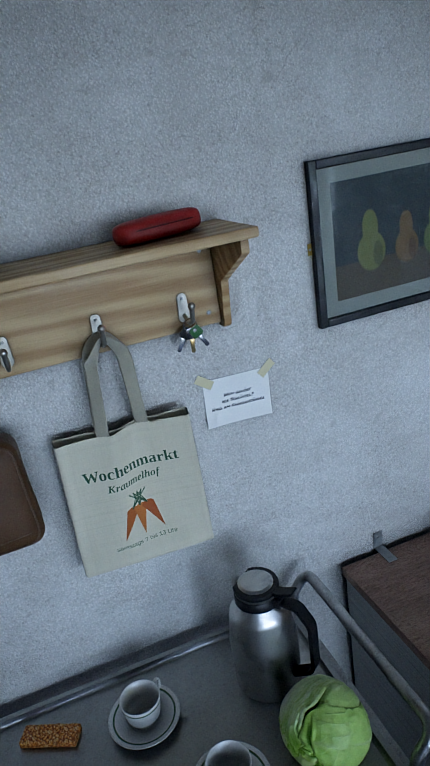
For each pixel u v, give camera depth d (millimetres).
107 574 1267
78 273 870
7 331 1024
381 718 1507
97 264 875
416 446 1456
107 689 1279
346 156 1139
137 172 1033
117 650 1339
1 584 1190
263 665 1143
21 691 1285
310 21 1054
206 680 1260
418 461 1473
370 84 1128
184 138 1042
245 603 1128
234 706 1193
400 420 1412
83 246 1041
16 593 1207
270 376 1252
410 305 1318
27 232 1003
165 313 1111
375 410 1377
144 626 1343
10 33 907
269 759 1082
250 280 1169
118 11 947
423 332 1354
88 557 1174
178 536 1222
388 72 1133
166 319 1116
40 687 1299
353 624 1201
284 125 1096
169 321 1119
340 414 1346
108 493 1133
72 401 1122
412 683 1294
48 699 1260
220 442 1261
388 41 1114
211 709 1195
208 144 1060
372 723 1097
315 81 1090
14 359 1043
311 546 1440
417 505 1520
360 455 1404
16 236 999
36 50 925
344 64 1099
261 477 1326
